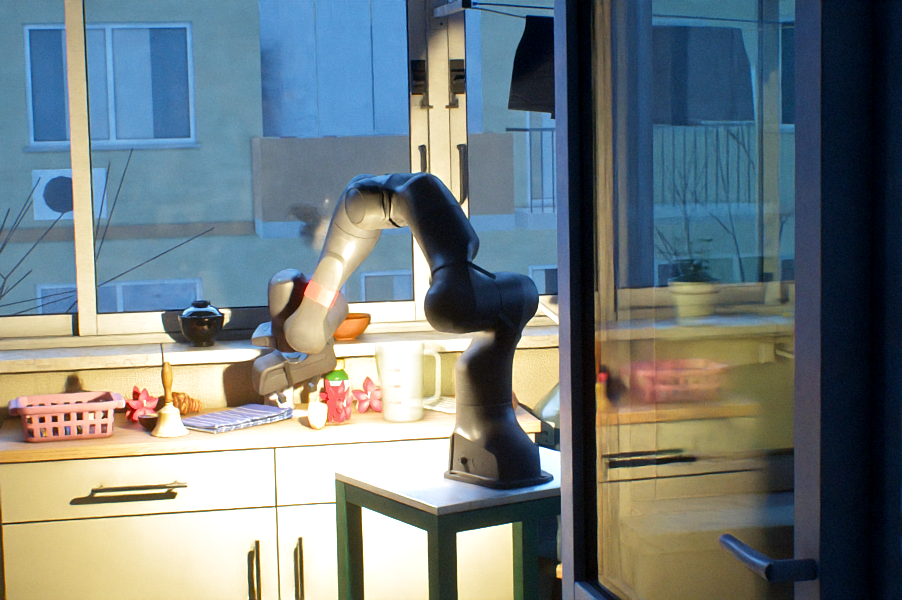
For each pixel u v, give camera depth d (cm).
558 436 418.3
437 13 403.2
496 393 322.8
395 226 342.1
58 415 361.7
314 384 387.5
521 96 391.7
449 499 306.8
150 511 361.5
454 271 320.6
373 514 370.8
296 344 362.3
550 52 393.4
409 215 331.9
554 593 403.9
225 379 401.3
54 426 361.9
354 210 337.1
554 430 418.0
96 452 357.0
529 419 376.7
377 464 369.9
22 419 361.0
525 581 356.1
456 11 387.4
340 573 334.8
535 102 392.7
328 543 369.6
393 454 370.3
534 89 392.4
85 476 358.1
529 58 392.0
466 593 376.7
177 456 361.4
